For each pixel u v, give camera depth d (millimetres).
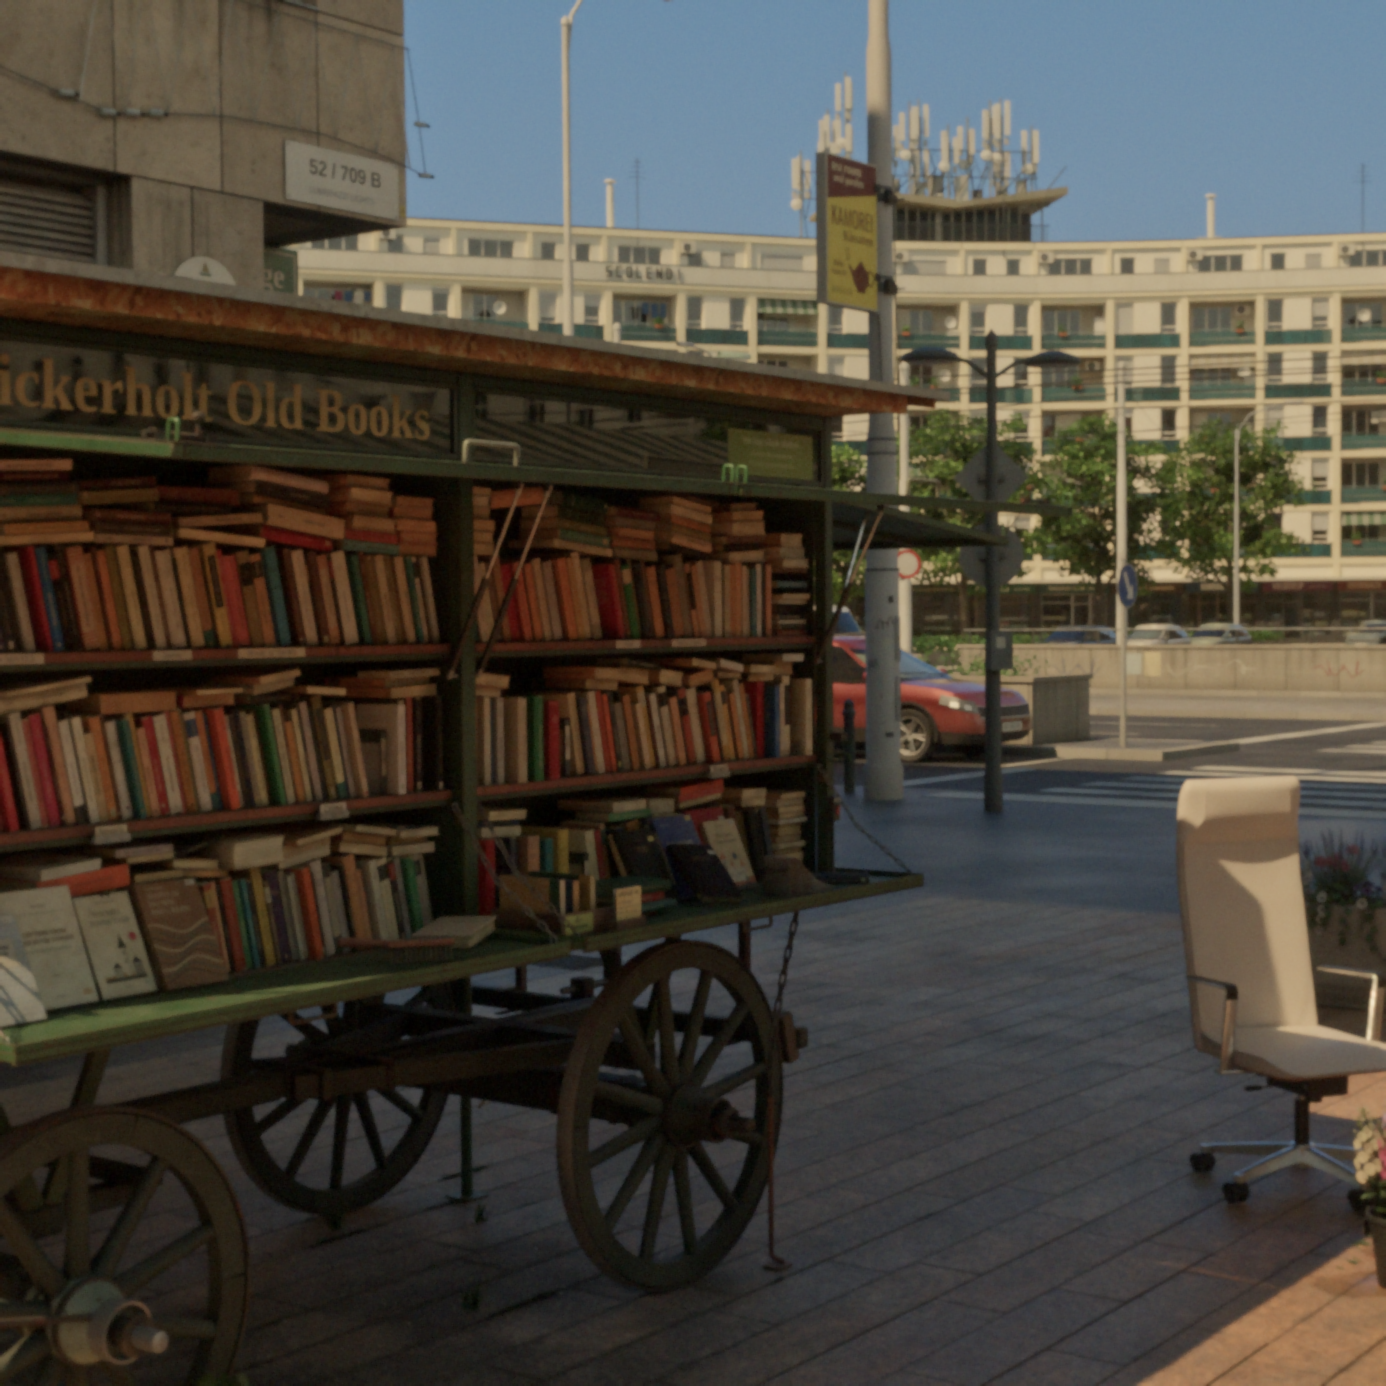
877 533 7281
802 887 5841
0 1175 4246
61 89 10721
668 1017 5938
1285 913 7284
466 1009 6911
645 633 5783
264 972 4645
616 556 5699
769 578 6228
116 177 11200
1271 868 7295
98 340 4311
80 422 4290
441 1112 7093
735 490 4696
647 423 5709
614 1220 5761
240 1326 4739
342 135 12283
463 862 5165
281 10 11910
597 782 5605
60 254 11065
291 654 4768
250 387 4634
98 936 4331
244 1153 6432
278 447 4687
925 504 5282
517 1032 6280
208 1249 4711
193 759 4593
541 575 5452
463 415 5140
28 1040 3913
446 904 5204
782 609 6315
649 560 5814
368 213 12432
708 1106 5878
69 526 4325
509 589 5138
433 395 5074
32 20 10643
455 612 5153
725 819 6007
